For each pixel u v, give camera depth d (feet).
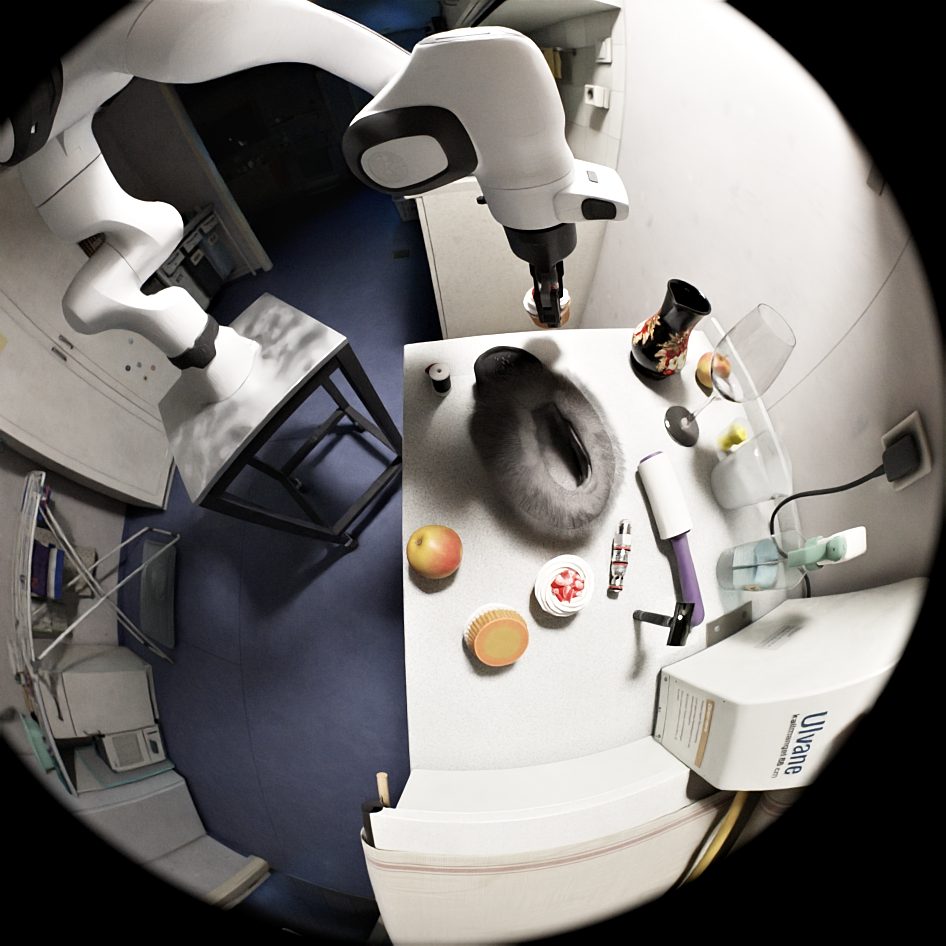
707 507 0.921
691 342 1.294
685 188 0.995
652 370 1.157
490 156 0.490
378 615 3.255
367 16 2.833
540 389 1.057
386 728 2.501
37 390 1.715
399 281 6.017
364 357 5.134
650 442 1.112
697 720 0.343
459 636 0.930
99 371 2.955
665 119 0.758
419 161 0.507
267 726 2.528
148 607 3.552
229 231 6.188
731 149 0.466
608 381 1.282
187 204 4.933
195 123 5.819
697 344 1.281
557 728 0.673
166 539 4.182
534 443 0.983
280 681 2.906
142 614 3.442
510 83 0.283
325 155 9.433
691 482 0.989
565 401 0.979
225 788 1.696
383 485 3.348
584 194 0.532
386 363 4.979
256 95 5.752
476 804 0.420
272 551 3.828
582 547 0.994
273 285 7.151
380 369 4.942
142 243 0.789
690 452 1.046
